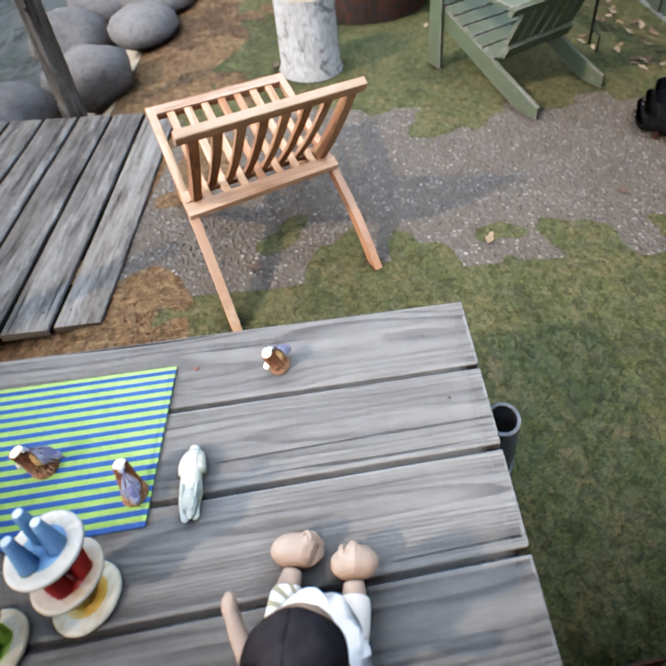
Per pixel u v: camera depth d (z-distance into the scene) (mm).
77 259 1902
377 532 794
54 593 643
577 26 3509
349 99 1545
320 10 2733
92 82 2715
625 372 1598
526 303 1788
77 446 881
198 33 3369
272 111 1394
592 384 1567
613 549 1249
